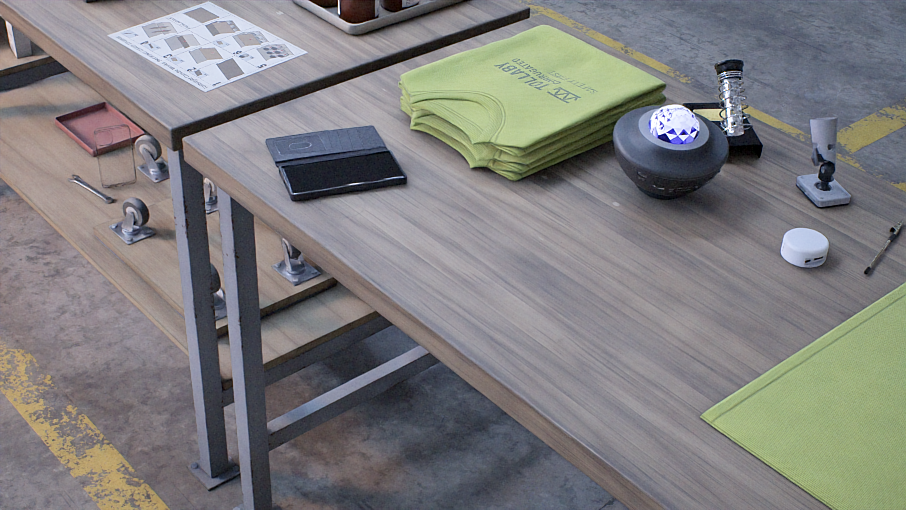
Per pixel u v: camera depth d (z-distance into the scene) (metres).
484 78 2.007
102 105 3.177
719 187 1.876
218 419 2.391
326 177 1.840
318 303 2.569
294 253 2.574
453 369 1.575
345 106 2.038
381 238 1.738
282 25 2.273
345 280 1.705
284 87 2.083
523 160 1.847
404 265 1.688
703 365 1.541
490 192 1.843
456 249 1.723
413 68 2.154
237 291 2.057
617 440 1.429
